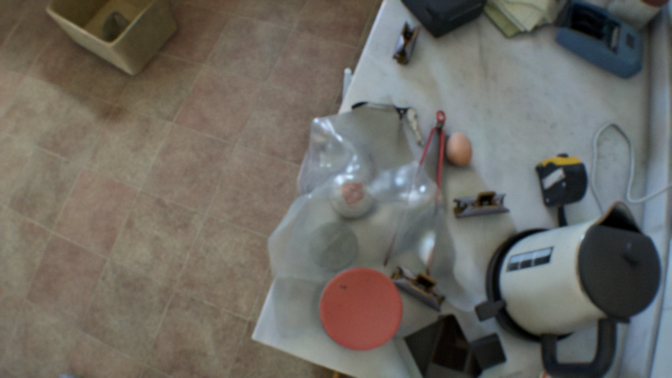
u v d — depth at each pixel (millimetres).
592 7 750
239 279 1510
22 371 1364
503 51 764
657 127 696
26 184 1595
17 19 1870
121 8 1867
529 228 661
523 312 550
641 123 729
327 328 466
